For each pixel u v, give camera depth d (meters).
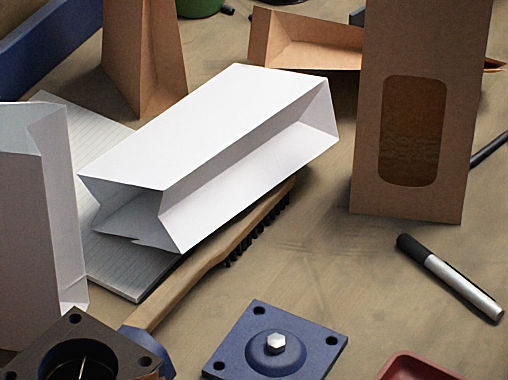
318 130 1.387
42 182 1.085
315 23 1.429
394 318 1.268
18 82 1.509
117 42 1.501
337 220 1.370
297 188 1.408
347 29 1.437
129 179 1.259
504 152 1.451
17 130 1.145
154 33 1.454
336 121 1.492
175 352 1.237
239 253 1.330
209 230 1.274
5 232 1.130
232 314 1.272
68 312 1.117
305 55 1.439
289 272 1.314
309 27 1.432
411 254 1.321
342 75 1.556
